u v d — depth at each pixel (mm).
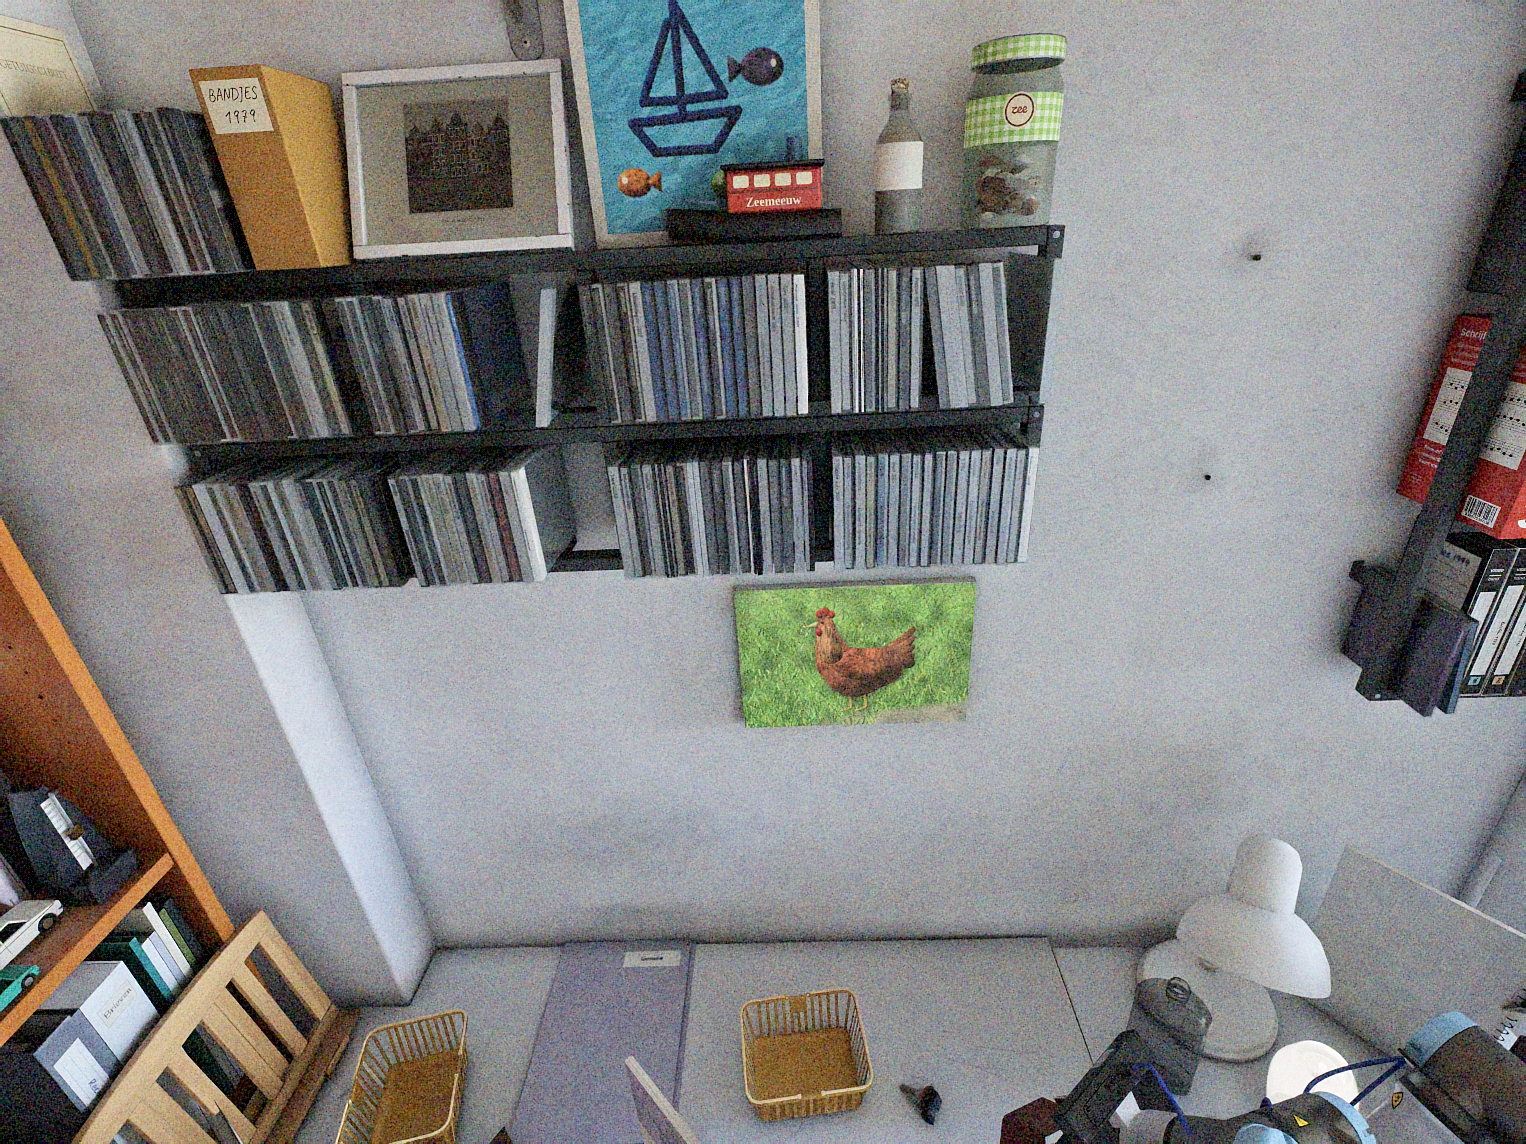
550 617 959
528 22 669
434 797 1105
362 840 1064
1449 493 766
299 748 940
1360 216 732
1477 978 900
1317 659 967
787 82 658
